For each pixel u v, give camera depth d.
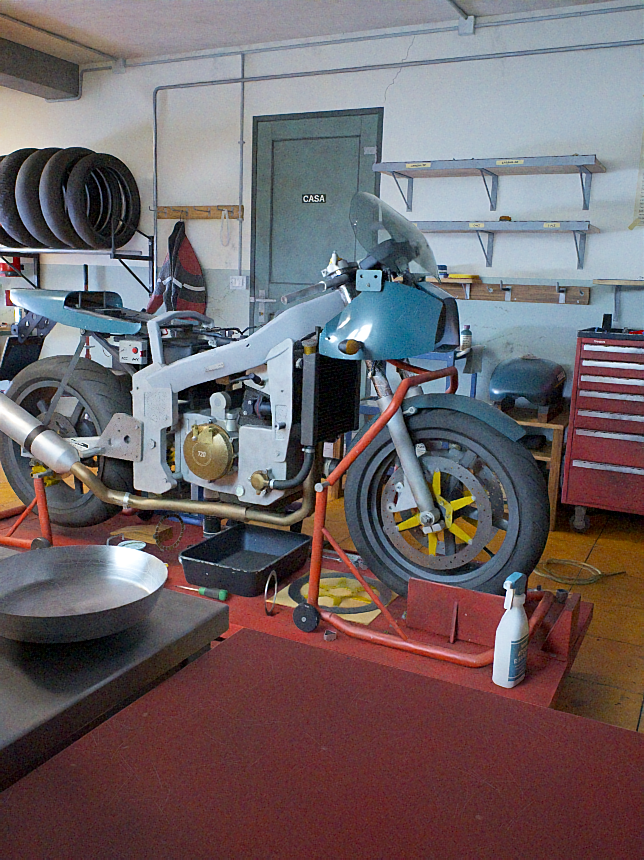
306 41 4.469
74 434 2.729
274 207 4.740
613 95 3.798
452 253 4.275
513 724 0.491
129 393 2.753
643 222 3.822
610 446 3.604
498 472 2.093
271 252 4.791
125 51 4.871
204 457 2.346
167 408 2.415
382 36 4.243
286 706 0.503
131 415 2.701
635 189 3.818
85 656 0.561
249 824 0.393
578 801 0.420
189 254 4.961
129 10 4.111
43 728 0.481
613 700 2.249
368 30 4.296
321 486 2.044
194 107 4.869
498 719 0.496
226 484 2.444
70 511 2.794
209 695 0.513
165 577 0.617
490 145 4.096
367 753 0.456
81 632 0.550
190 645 0.614
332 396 2.306
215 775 0.431
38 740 0.479
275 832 0.388
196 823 0.392
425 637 2.155
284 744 0.462
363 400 4.298
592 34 3.799
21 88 5.078
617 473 3.608
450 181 4.220
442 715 0.499
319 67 4.457
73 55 5.002
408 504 2.165
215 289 5.005
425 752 0.459
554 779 0.438
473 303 4.265
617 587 3.108
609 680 2.364
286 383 2.205
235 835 0.385
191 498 3.252
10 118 5.565
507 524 2.144
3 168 4.875
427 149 4.250
